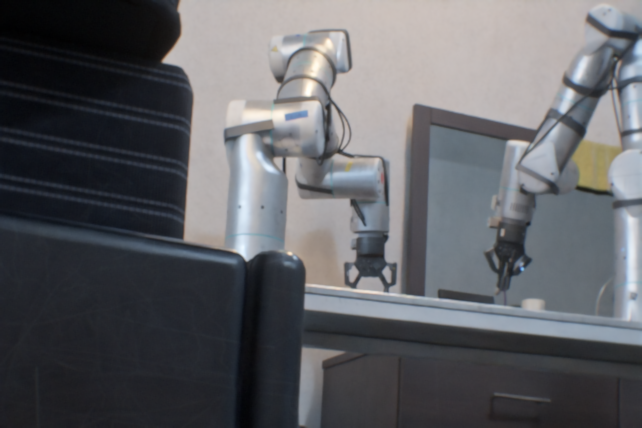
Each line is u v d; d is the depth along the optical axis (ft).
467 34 13.732
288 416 2.948
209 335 2.921
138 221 3.085
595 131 14.097
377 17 13.357
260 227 9.522
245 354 3.018
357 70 13.134
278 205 9.627
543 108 13.898
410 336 10.208
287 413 2.949
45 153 3.034
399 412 10.788
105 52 3.165
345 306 9.103
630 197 10.354
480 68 13.701
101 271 2.853
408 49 13.415
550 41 14.128
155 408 2.836
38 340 2.764
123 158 3.107
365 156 11.959
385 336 10.254
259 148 9.709
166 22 3.063
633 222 10.330
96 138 3.091
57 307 2.796
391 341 10.316
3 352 2.729
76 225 2.866
